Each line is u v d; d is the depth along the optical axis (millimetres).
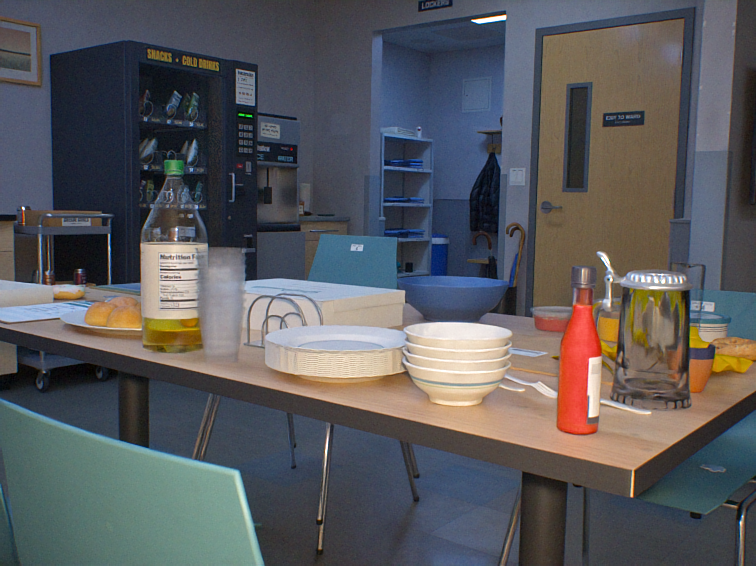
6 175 4543
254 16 5888
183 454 3137
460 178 8789
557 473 819
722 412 999
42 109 4679
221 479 559
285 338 1200
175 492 591
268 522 2485
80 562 711
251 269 4943
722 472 1650
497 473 2986
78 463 661
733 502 1559
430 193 8483
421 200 8386
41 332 1495
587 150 5003
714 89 3001
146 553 637
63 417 3636
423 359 975
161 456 589
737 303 1884
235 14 5747
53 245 4797
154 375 1244
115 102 4274
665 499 1538
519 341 1472
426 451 3237
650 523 2537
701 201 3054
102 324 1527
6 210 4559
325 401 1018
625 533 2454
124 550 655
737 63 2993
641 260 4834
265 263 5303
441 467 3042
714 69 2996
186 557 606
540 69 5163
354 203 6238
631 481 771
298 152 5501
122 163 4269
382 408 984
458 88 8732
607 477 785
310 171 6473
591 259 5034
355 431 3503
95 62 4368
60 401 3923
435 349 964
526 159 5281
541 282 5262
